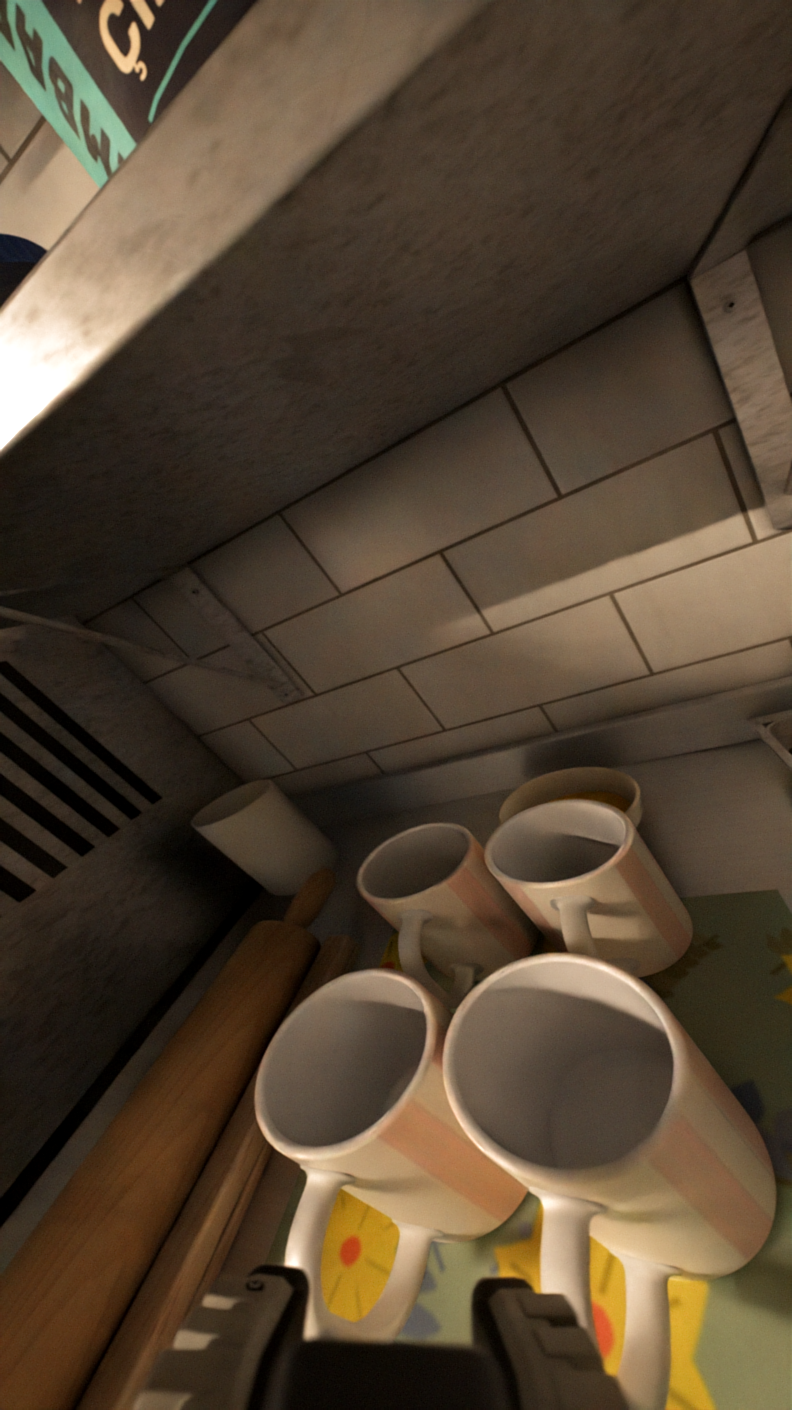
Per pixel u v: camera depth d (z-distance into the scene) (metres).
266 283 0.140
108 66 0.166
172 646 0.529
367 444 0.336
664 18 0.111
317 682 0.514
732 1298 0.156
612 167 0.156
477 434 0.352
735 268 0.273
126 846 0.470
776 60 0.140
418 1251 0.183
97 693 0.513
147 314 0.134
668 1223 0.141
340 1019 0.239
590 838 0.310
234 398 0.196
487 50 0.101
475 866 0.288
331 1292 0.197
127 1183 0.225
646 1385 0.131
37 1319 0.187
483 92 0.110
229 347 0.162
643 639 0.411
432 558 0.411
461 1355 0.053
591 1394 0.082
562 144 0.136
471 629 0.440
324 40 0.099
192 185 0.116
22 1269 0.201
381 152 0.114
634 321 0.299
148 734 0.542
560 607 0.411
